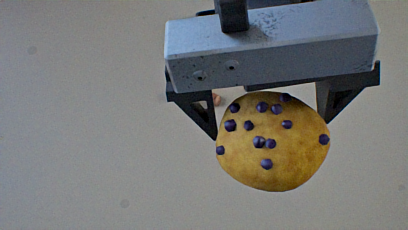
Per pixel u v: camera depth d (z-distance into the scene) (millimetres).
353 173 600
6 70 663
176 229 577
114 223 581
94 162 610
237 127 315
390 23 683
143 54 670
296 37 188
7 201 593
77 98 645
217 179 600
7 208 590
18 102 644
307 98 640
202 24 202
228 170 319
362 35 185
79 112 637
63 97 646
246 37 192
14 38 683
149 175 603
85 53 672
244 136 311
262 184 308
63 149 618
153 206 588
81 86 652
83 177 603
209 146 616
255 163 305
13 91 651
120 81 654
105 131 626
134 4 702
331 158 608
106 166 608
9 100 645
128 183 599
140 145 618
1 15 698
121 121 631
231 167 315
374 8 693
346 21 189
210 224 578
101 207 588
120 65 663
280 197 590
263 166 300
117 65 663
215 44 192
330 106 319
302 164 303
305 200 588
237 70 199
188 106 323
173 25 204
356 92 309
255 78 203
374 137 618
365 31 185
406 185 593
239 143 311
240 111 318
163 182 599
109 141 621
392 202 585
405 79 649
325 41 187
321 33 187
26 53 673
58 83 654
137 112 636
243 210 584
